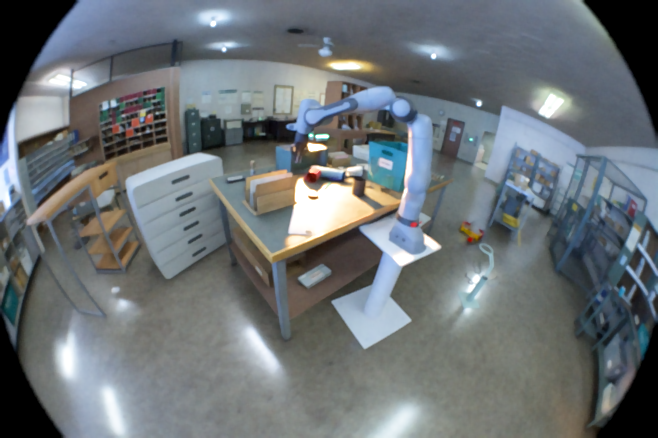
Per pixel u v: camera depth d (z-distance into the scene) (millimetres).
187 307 1256
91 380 418
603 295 969
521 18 637
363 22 2323
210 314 1259
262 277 1310
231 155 4892
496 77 2807
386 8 1699
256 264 1317
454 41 2100
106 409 337
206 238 1696
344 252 1668
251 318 1305
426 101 9592
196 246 1614
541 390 656
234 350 1076
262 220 911
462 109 8284
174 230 1364
